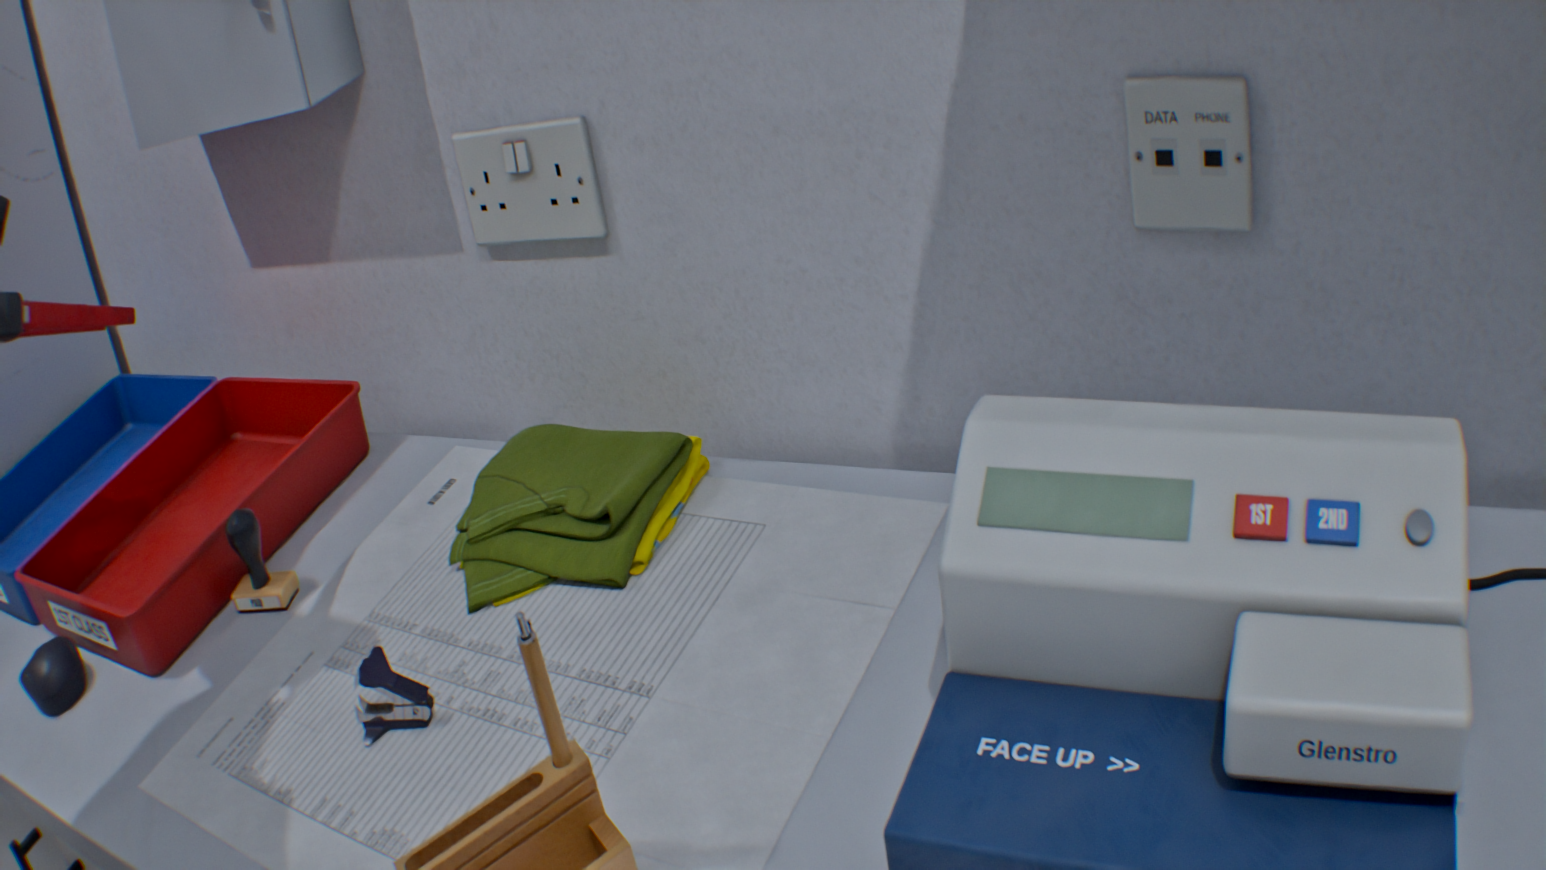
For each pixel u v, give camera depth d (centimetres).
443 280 108.0
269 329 123.4
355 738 80.3
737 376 97.5
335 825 73.4
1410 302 69.8
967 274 84.6
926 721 70.3
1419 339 70.5
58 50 123.0
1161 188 74.3
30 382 127.1
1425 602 51.5
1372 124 66.6
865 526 87.2
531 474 96.3
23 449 126.4
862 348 91.1
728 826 67.1
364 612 92.9
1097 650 61.4
